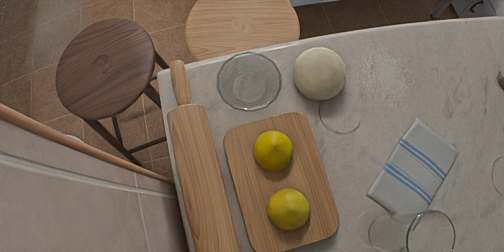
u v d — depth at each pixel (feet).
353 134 1.512
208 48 2.645
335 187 1.454
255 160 1.434
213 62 1.606
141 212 1.013
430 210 1.420
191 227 1.276
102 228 0.701
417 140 1.495
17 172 0.431
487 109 1.542
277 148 1.326
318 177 1.414
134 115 4.640
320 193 1.397
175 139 1.343
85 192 0.664
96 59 2.648
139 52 2.647
